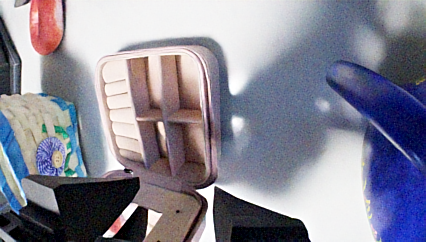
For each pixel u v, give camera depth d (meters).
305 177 0.137
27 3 0.181
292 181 0.142
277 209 0.156
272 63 0.119
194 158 0.163
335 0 0.091
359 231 0.133
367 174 0.071
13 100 0.144
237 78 0.131
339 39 0.098
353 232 0.136
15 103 0.140
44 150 0.145
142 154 0.154
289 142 0.133
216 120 0.135
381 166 0.059
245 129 0.141
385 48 0.087
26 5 0.197
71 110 0.193
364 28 0.089
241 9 0.114
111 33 0.154
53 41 0.169
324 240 0.150
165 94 0.129
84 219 0.081
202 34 0.128
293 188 0.144
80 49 0.175
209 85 0.114
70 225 0.070
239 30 0.119
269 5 0.107
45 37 0.159
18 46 0.239
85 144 0.227
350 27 0.093
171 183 0.148
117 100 0.149
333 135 0.119
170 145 0.141
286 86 0.121
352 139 0.115
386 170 0.054
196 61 0.110
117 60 0.139
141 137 0.150
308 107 0.120
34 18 0.169
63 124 0.180
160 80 0.124
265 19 0.111
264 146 0.141
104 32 0.157
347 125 0.113
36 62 0.222
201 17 0.124
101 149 0.215
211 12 0.121
